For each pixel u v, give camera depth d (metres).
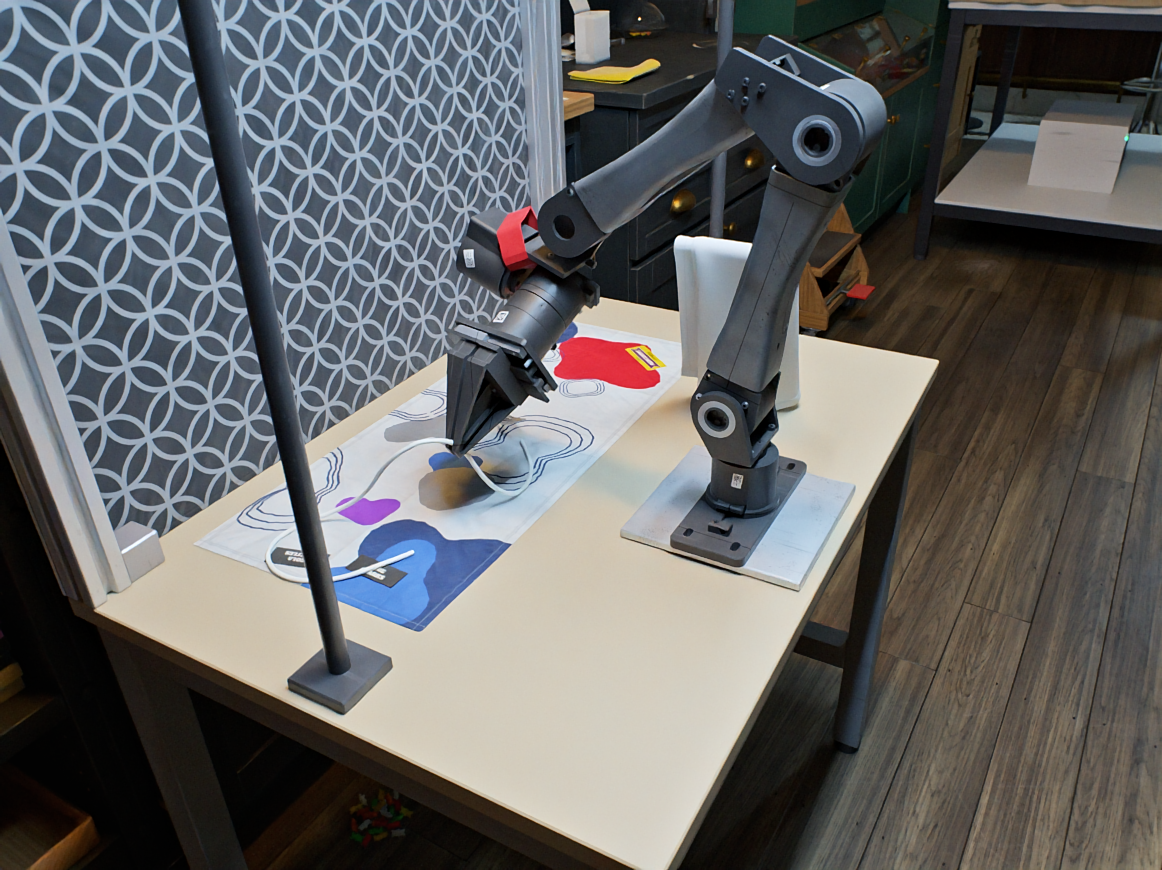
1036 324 3.035
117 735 1.297
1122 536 2.060
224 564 0.895
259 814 1.494
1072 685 1.687
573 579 0.862
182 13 0.502
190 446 0.942
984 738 1.589
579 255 0.922
